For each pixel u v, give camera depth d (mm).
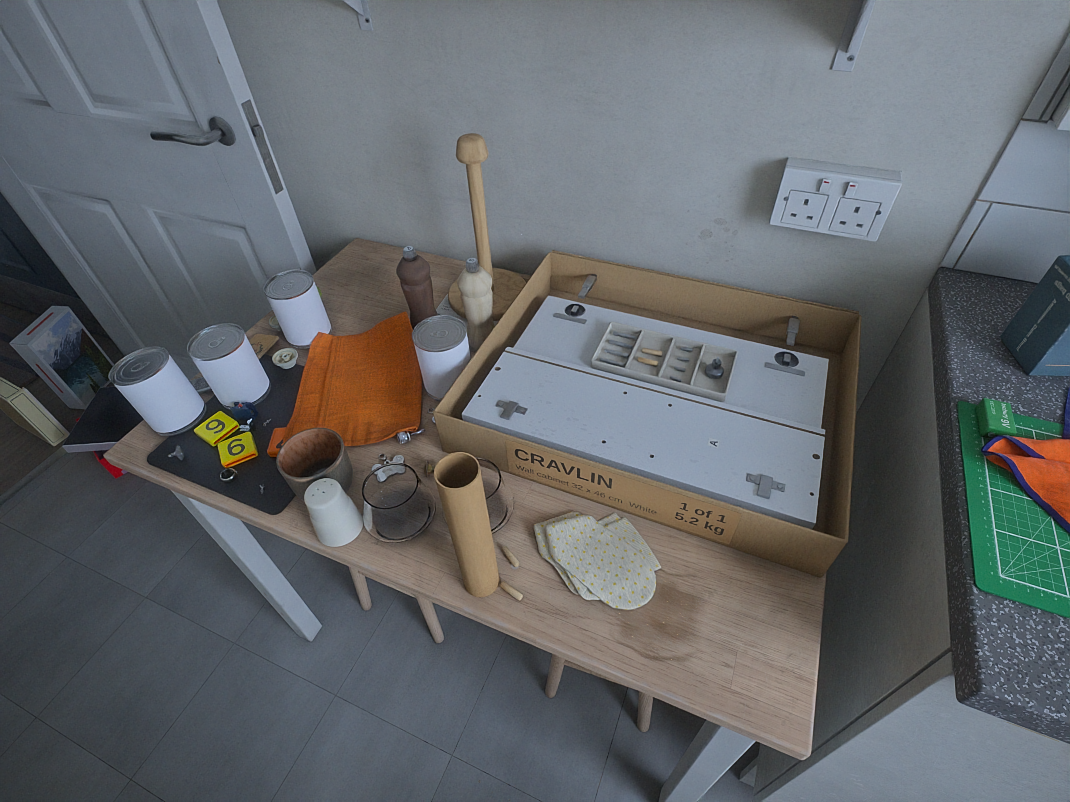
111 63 1041
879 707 613
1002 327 732
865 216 789
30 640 1422
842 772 741
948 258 814
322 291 1118
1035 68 647
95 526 1645
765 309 932
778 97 767
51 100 1166
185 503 966
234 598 1477
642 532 728
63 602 1488
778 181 840
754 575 682
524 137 953
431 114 993
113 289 1613
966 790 635
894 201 796
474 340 957
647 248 1003
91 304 1722
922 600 580
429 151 1047
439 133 1013
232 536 1049
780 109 775
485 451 783
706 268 984
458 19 865
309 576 1511
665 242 981
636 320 937
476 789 1172
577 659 629
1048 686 443
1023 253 772
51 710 1308
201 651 1387
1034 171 706
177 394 838
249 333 1037
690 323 1002
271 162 1098
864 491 877
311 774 1201
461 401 841
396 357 967
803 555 659
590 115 884
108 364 2053
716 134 830
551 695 1274
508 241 1116
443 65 924
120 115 1128
